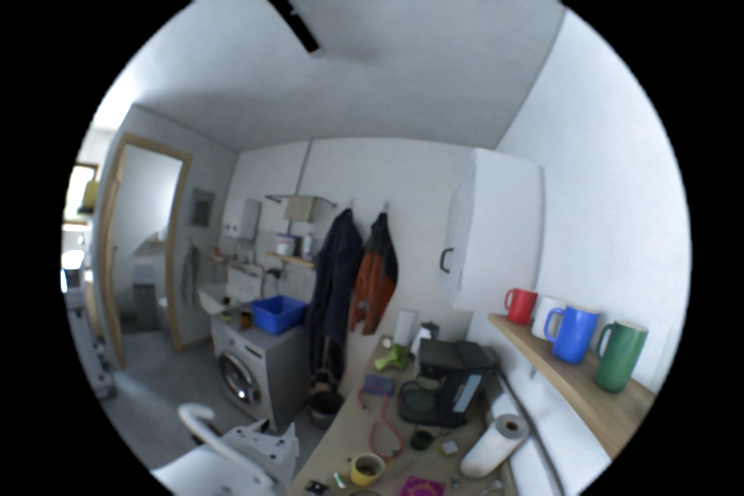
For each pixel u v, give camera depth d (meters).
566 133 0.314
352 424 0.478
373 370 0.846
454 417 0.468
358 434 0.435
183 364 1.028
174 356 1.033
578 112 0.218
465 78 0.563
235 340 0.893
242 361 0.903
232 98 0.749
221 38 0.226
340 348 1.344
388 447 0.390
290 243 1.298
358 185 1.340
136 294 0.929
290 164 1.488
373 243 1.181
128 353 0.517
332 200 1.385
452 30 0.311
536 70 0.318
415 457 0.347
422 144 1.233
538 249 0.519
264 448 0.086
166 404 0.485
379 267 1.168
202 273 1.548
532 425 0.255
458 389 0.476
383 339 1.225
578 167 0.297
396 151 1.276
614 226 0.182
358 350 1.336
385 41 0.443
